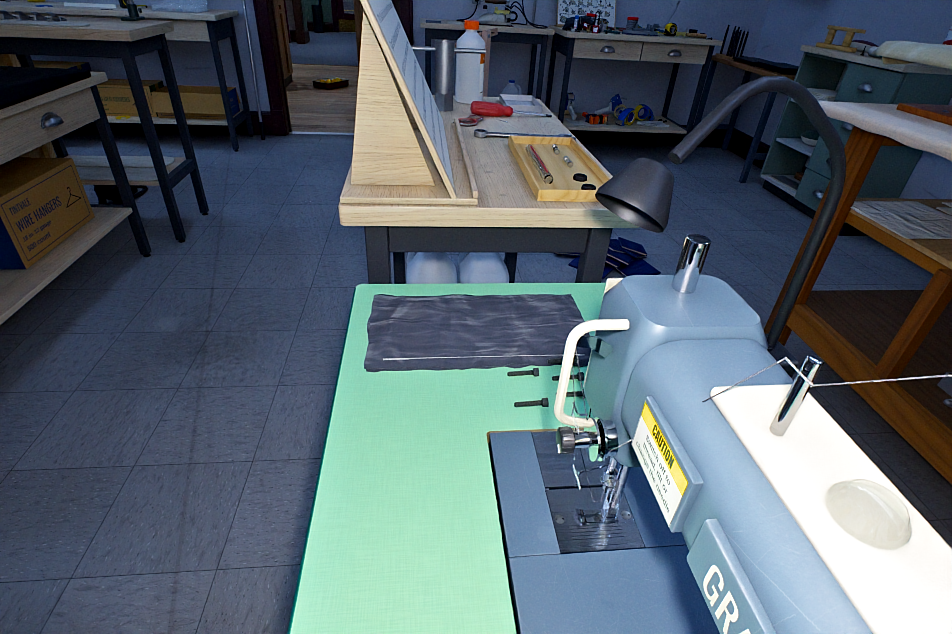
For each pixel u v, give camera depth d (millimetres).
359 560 389
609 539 413
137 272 2164
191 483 1312
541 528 418
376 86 680
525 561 393
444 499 438
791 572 170
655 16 3804
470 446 489
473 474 462
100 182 2220
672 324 272
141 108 2072
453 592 373
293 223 2654
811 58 3105
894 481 1442
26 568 1106
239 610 1061
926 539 171
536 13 3714
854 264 2615
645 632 355
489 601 369
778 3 3746
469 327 649
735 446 211
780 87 409
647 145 4336
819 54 2935
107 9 3064
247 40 3548
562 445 297
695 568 211
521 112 1215
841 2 3184
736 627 183
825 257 1675
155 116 3506
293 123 4307
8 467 1319
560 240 821
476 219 737
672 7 3782
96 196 2811
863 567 161
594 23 3338
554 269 2389
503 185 813
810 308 1756
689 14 3820
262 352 1767
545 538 411
